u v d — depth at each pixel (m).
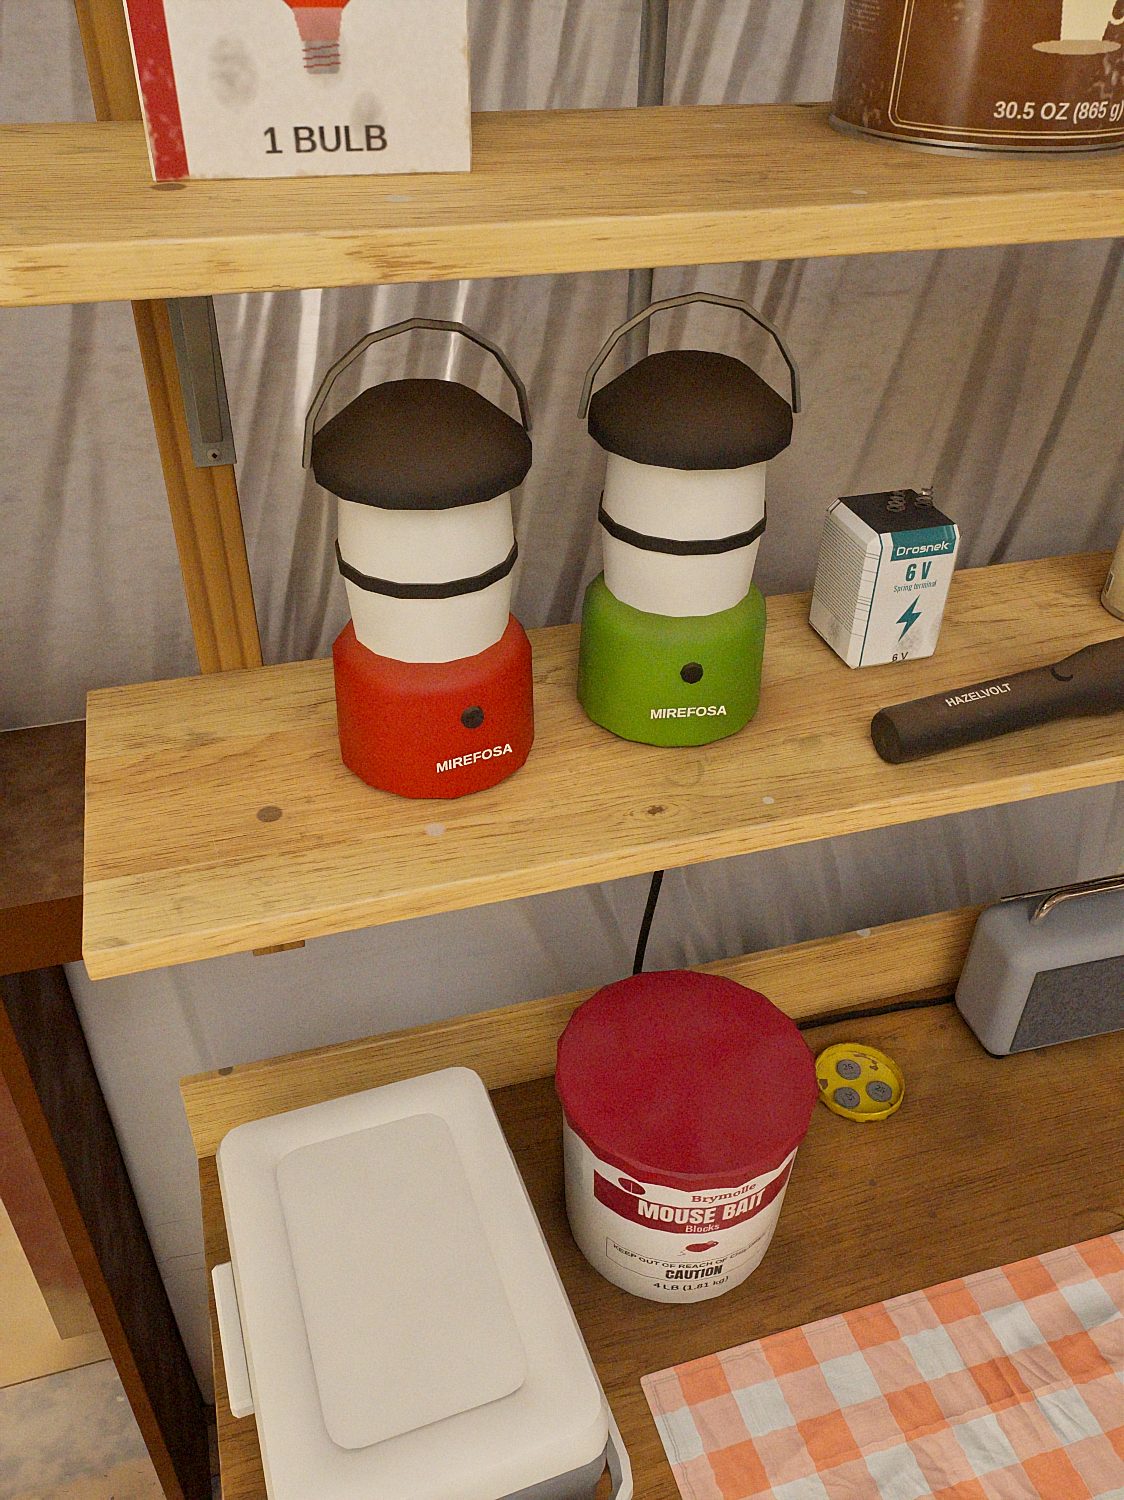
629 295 0.867
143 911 0.609
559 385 1.010
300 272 0.438
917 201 0.493
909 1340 0.972
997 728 0.724
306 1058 1.064
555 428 1.032
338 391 0.951
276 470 0.975
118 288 0.423
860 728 0.751
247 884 0.626
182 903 0.614
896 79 0.570
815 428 1.105
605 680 0.719
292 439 0.962
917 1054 1.208
